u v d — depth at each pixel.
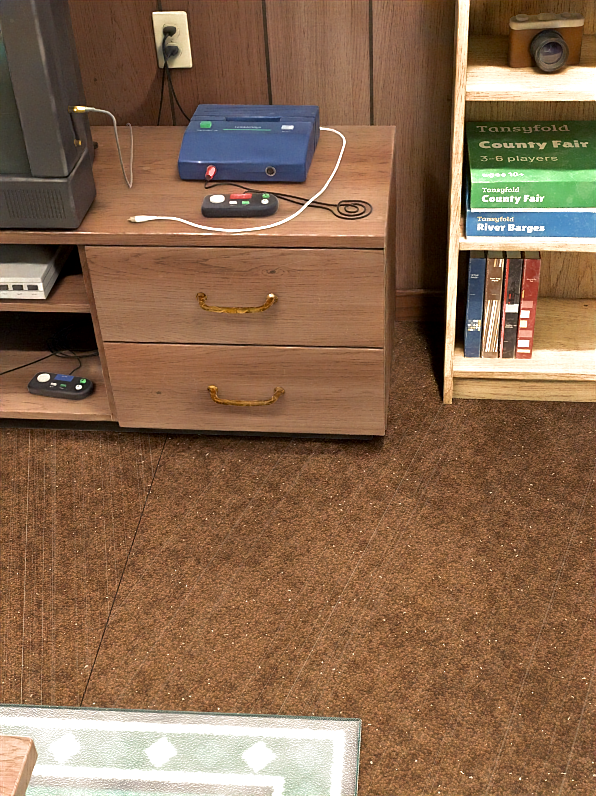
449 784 1.558
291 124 2.026
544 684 1.687
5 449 2.209
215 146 1.997
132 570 1.924
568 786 1.545
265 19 2.118
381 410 2.049
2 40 1.693
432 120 2.207
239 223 1.877
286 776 1.575
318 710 1.670
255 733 1.636
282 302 1.923
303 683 1.712
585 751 1.589
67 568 1.935
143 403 2.103
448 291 2.087
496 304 2.146
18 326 2.427
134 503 2.062
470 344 2.211
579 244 2.000
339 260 1.857
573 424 2.183
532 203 1.962
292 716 1.655
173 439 2.208
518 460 2.105
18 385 2.249
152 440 2.208
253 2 2.099
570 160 1.995
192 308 1.952
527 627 1.778
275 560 1.926
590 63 1.917
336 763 1.588
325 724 1.643
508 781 1.557
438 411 2.237
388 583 1.870
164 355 2.025
